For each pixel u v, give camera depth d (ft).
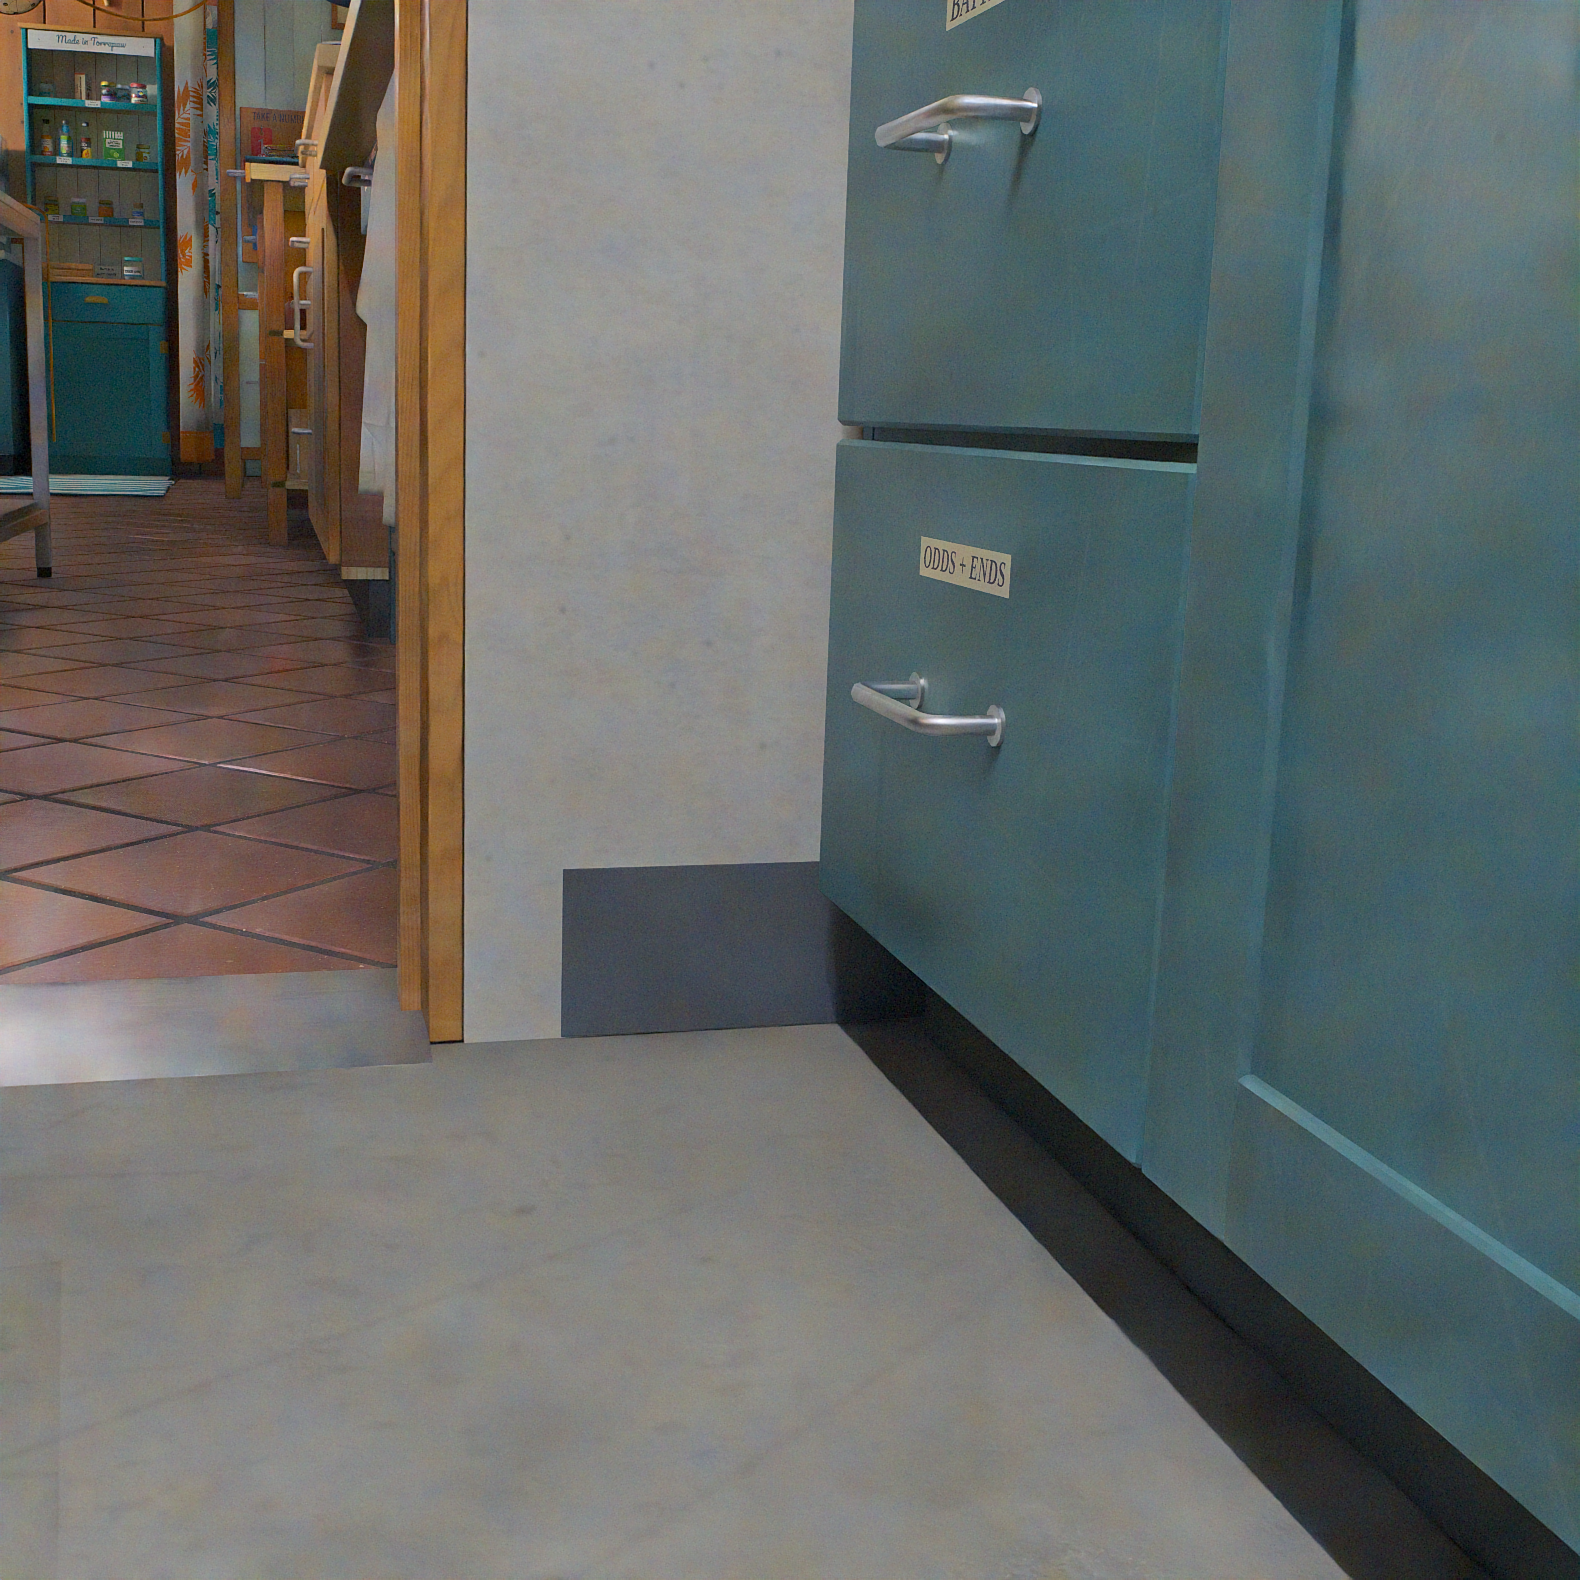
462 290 3.174
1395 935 1.703
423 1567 1.878
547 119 3.155
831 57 3.262
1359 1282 1.737
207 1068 3.245
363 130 7.447
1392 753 1.703
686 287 3.274
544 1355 2.313
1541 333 1.491
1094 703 2.274
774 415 3.362
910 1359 2.337
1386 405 1.701
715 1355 2.329
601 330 3.250
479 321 3.191
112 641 8.834
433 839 3.348
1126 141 2.159
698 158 3.236
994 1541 1.959
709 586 3.393
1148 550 2.128
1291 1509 2.035
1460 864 1.608
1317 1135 1.806
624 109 3.186
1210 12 1.962
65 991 3.590
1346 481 1.766
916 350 2.865
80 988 3.612
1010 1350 2.368
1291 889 1.876
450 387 3.200
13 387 25.382
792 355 3.349
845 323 3.208
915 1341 2.383
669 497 3.341
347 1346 2.316
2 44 25.908
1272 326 1.856
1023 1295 2.520
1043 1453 2.132
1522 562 1.520
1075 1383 2.291
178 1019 3.455
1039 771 2.440
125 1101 3.091
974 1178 2.907
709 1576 1.882
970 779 2.679
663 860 3.473
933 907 2.838
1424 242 1.639
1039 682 2.435
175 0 20.016
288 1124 3.021
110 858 4.712
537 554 3.297
